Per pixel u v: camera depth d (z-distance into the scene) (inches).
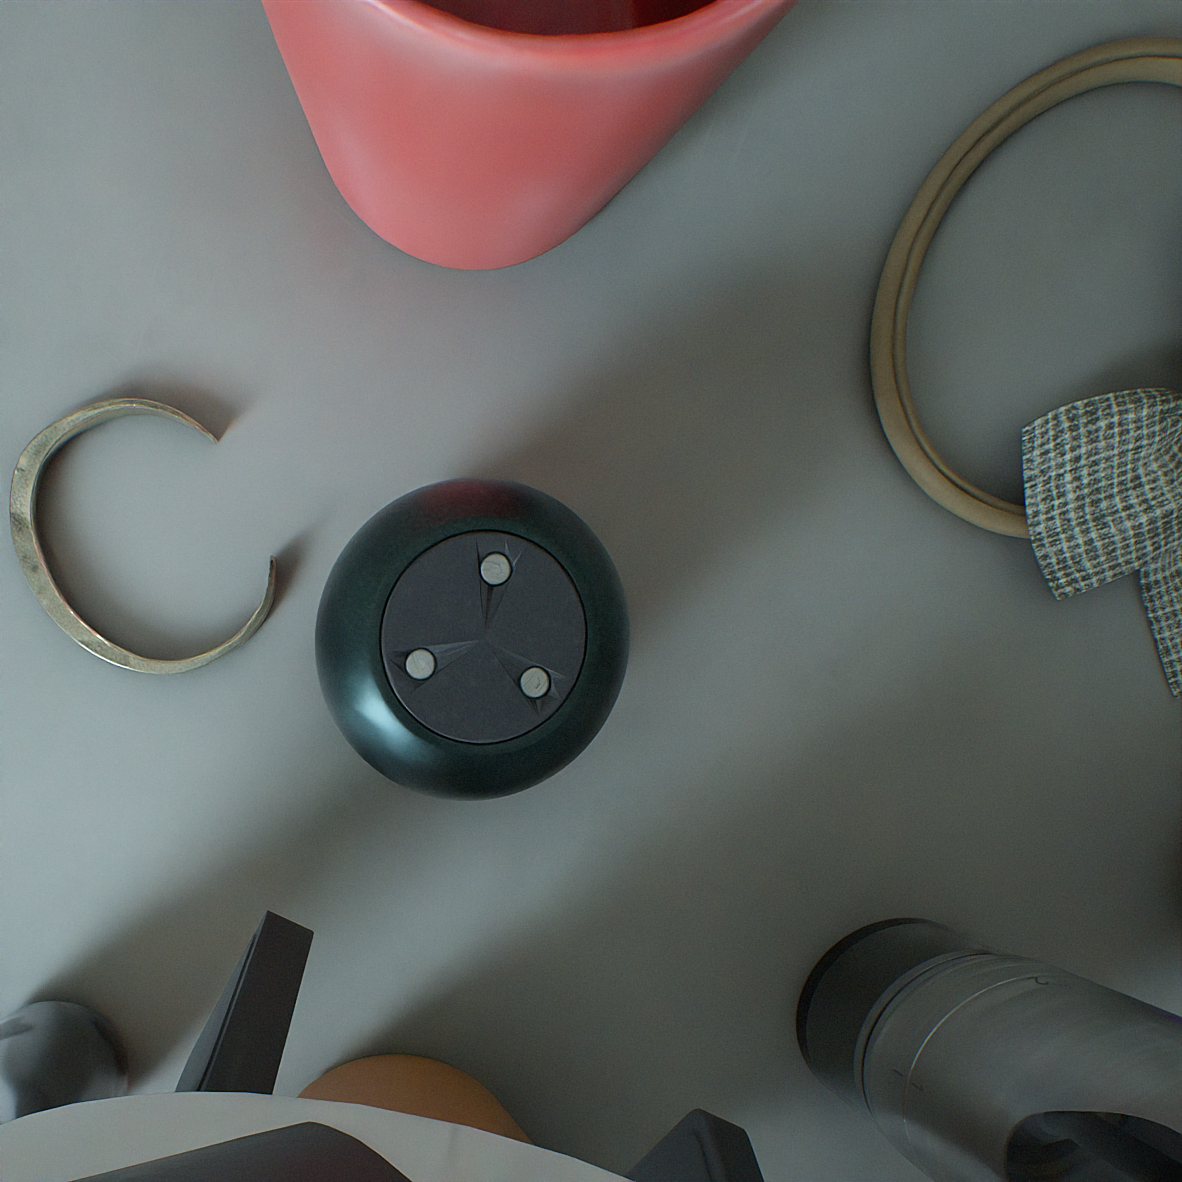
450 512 6.20
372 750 6.72
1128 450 7.89
